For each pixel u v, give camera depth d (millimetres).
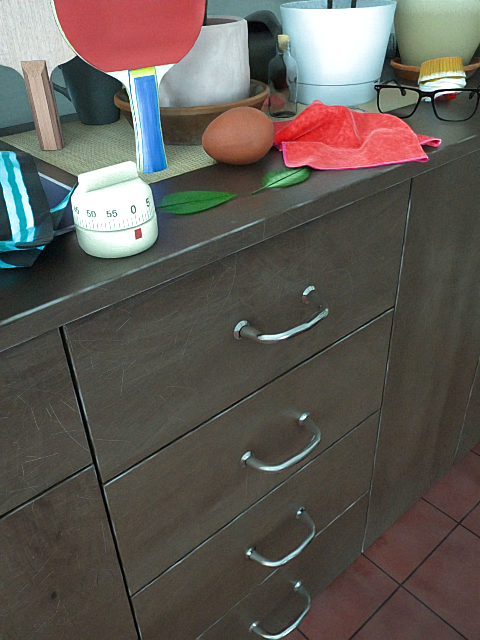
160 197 548
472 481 1248
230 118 582
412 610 1011
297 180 569
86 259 441
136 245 438
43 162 656
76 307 403
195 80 647
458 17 885
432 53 930
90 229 428
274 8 1080
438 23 894
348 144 658
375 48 788
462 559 1091
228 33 639
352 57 781
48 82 650
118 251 435
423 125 728
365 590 1046
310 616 1009
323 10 747
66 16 502
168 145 691
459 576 1062
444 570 1073
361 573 1075
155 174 601
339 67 789
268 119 594
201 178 589
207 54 637
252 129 580
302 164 599
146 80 560
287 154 632
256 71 927
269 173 589
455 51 924
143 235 439
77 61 727
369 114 692
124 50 540
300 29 779
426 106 812
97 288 409
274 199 532
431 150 640
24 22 620
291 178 576
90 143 711
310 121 656
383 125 670
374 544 1126
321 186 556
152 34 547
